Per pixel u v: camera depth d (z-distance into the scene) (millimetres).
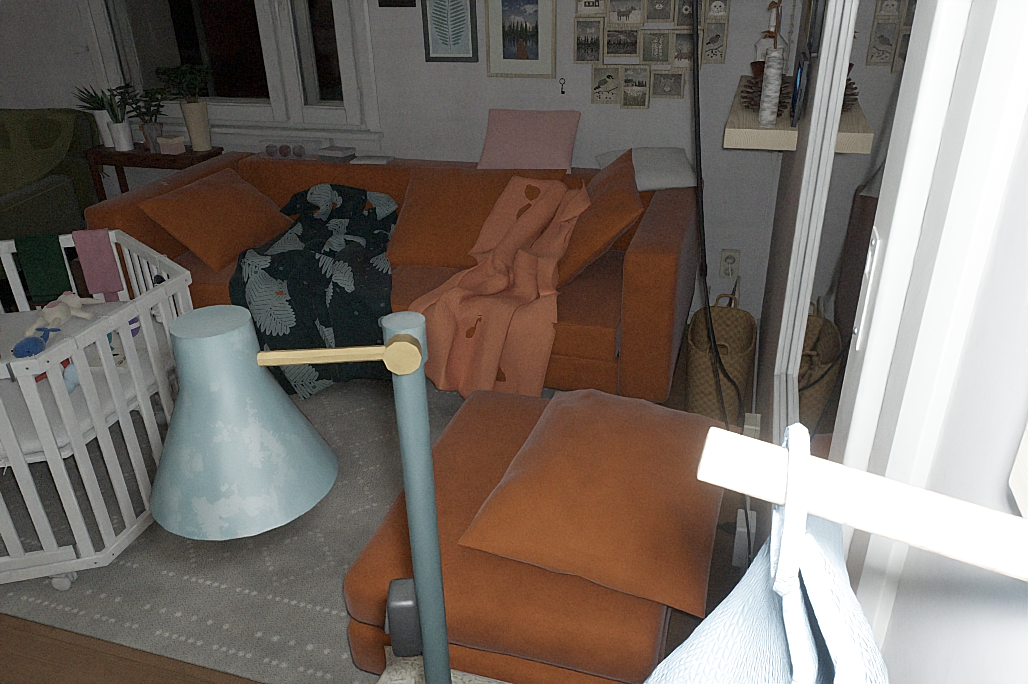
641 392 2525
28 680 1825
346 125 3510
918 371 360
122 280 2648
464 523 1624
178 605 2014
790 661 240
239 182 3330
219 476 473
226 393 472
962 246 325
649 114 3097
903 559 396
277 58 3446
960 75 336
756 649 268
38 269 2554
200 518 476
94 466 2574
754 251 3215
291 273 2780
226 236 3039
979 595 282
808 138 1177
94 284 2625
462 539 1463
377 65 3342
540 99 3199
